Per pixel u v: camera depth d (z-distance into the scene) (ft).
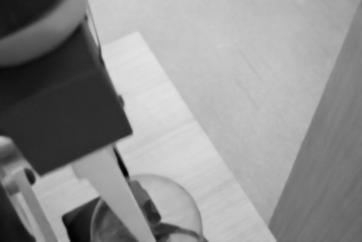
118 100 0.848
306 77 5.997
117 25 6.327
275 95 5.893
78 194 2.790
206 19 6.363
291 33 6.269
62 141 0.834
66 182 2.820
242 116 5.777
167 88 3.077
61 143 0.835
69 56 0.813
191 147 2.910
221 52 6.151
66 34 0.838
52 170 0.864
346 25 6.319
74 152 0.855
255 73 6.022
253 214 2.740
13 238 1.827
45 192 2.796
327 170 3.208
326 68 6.050
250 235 2.691
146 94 3.060
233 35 6.258
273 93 5.905
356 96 2.590
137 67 3.142
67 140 0.836
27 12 0.752
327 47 6.179
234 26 6.316
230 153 5.582
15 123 0.785
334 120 2.875
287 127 5.716
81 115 0.814
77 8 0.847
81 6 0.857
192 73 6.024
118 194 1.013
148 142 2.924
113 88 0.873
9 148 2.822
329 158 3.118
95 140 0.854
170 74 6.019
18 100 0.778
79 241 1.996
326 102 2.866
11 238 1.822
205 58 6.114
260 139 5.653
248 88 5.934
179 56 6.127
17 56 0.821
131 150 2.902
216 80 5.982
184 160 2.875
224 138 5.660
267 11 6.415
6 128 0.785
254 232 2.698
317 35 6.255
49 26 0.812
